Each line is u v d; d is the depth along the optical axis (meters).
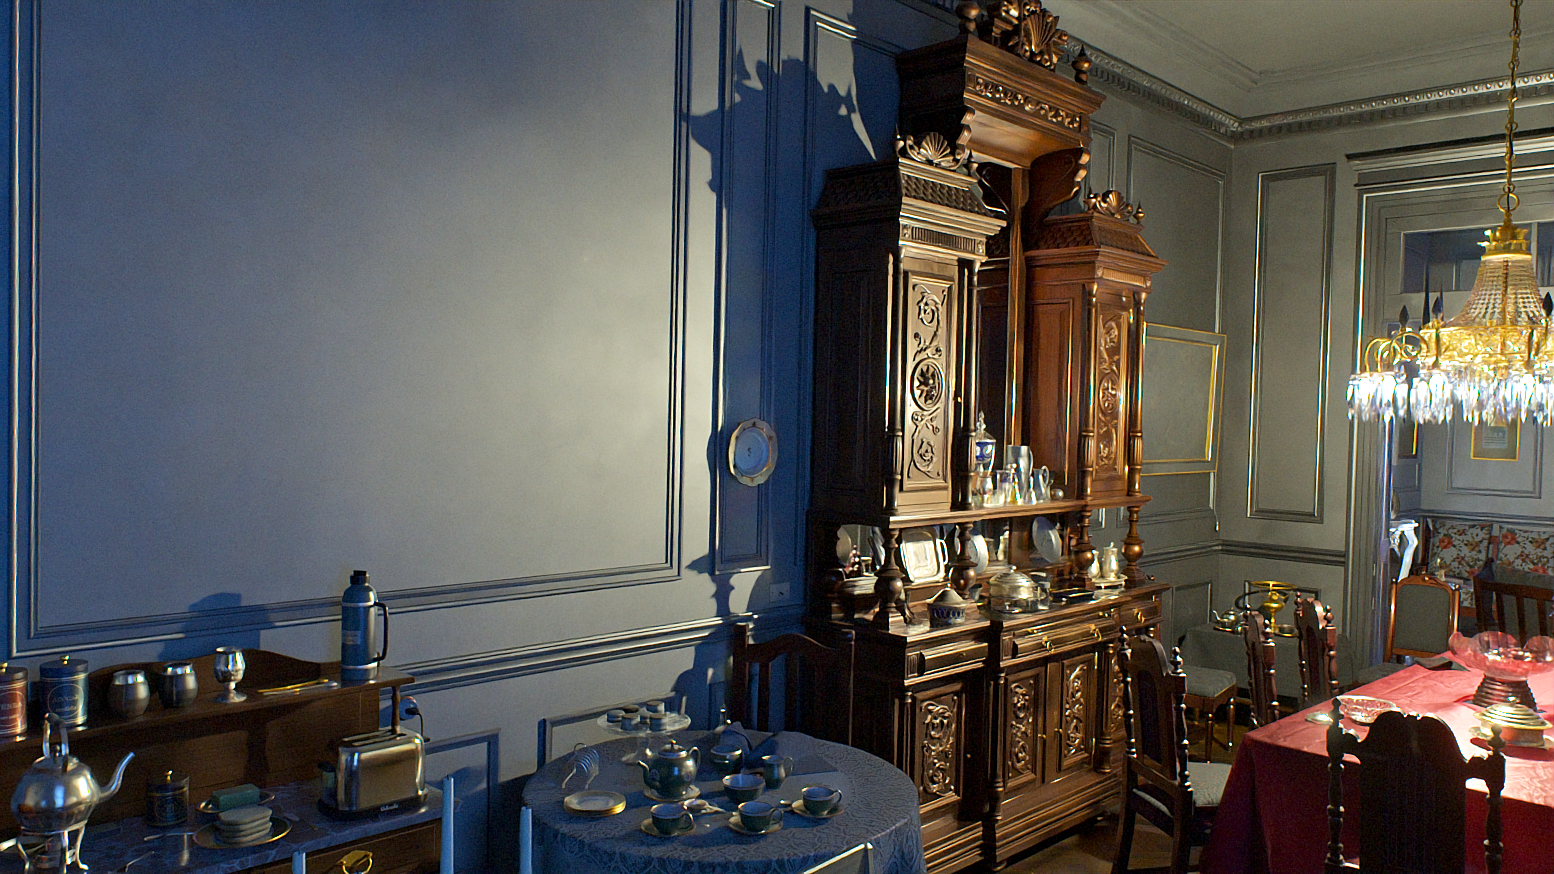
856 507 4.417
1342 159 6.975
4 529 2.651
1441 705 4.380
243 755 2.988
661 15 3.993
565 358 3.755
